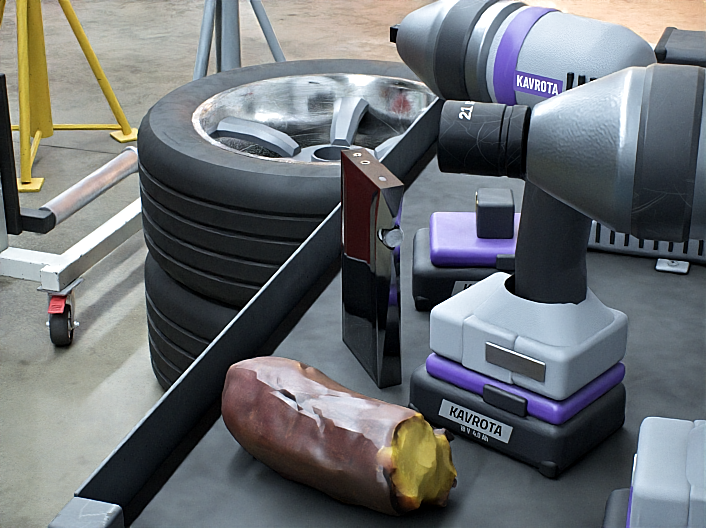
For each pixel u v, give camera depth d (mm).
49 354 2691
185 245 2303
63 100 4086
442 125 637
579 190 619
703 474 666
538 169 628
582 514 781
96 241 2786
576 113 616
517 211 1174
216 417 876
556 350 788
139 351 2701
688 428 711
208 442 850
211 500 795
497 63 754
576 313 801
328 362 940
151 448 815
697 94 599
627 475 816
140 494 800
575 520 776
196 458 834
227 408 812
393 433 757
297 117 2671
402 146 1231
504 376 814
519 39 747
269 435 787
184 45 4598
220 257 2260
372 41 4634
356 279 915
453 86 778
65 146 3736
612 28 733
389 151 1198
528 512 783
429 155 1295
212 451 841
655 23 4823
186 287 2391
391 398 897
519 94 753
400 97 2644
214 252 2271
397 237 863
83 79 4269
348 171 899
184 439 853
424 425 774
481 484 808
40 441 2410
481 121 634
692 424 716
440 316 833
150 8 5027
